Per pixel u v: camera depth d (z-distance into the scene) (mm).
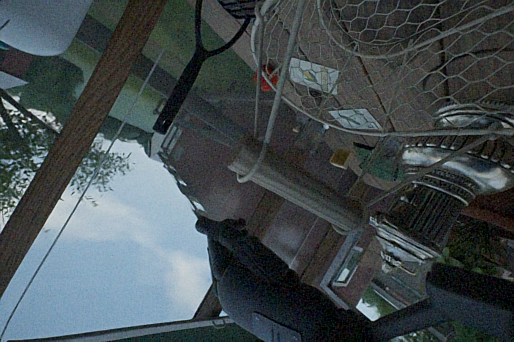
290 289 153
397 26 243
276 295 151
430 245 271
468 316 86
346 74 362
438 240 280
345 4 250
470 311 84
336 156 768
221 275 173
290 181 152
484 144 254
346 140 654
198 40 310
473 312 84
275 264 166
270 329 152
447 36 228
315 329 139
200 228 200
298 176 154
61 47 202
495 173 251
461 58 242
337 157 762
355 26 269
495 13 181
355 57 316
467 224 431
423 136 296
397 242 292
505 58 221
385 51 281
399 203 298
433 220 277
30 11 172
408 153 310
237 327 846
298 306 144
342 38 296
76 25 205
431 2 208
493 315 79
